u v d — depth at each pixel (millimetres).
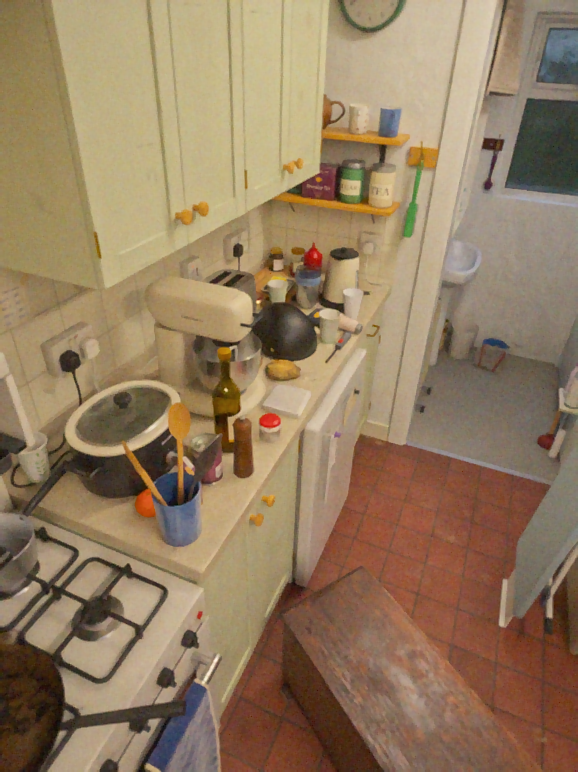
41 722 829
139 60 941
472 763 1243
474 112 1916
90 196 903
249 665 1801
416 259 2254
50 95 821
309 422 1587
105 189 932
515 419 3026
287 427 1478
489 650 1873
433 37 1820
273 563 1708
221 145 1266
